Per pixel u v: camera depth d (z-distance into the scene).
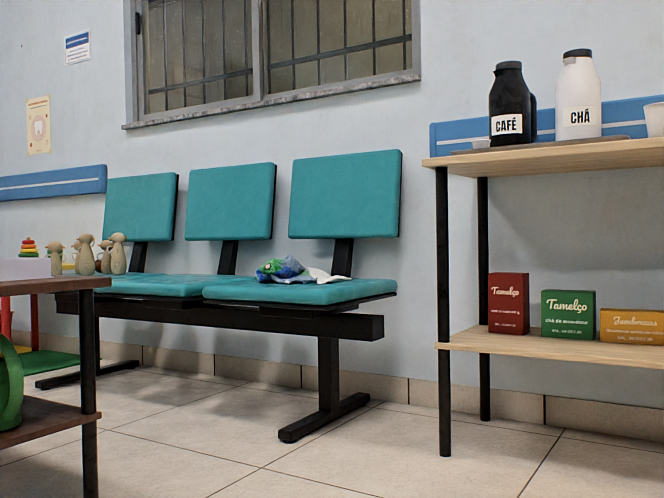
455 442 1.651
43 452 1.627
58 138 3.059
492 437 1.686
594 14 1.696
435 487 1.359
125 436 1.748
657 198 1.624
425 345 2.001
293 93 2.360
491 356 1.881
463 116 1.910
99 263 2.530
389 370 2.075
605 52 1.683
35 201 3.182
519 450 1.582
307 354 2.260
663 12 1.605
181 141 2.588
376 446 1.630
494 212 1.864
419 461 1.517
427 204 1.983
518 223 1.825
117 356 2.841
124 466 1.517
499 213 1.856
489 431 1.738
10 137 3.293
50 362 2.788
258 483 1.398
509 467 1.468
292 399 2.117
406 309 2.035
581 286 1.734
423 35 1.975
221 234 2.322
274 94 2.410
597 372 1.717
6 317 2.531
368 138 2.096
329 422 1.848
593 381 1.723
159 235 2.509
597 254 1.708
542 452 1.564
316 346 2.237
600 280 1.706
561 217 1.758
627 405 1.670
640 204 1.646
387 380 2.071
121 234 2.401
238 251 2.430
